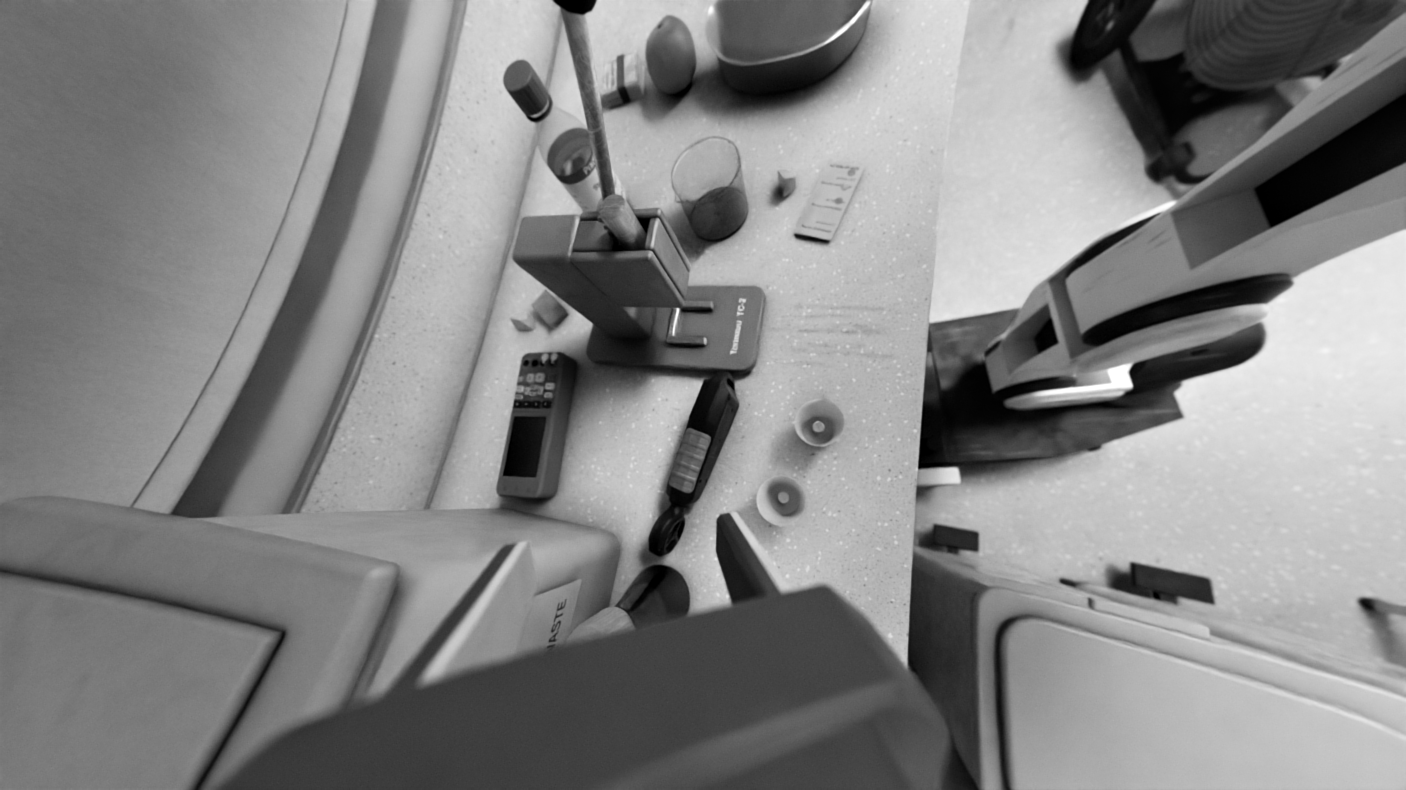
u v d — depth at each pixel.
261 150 0.285
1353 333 0.941
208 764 0.132
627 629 0.062
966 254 1.196
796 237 0.371
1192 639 0.450
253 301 0.284
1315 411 0.923
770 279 0.369
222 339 0.274
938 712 0.062
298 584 0.144
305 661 0.134
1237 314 0.440
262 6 0.289
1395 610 0.821
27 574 0.177
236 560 0.154
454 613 0.081
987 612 0.497
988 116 1.278
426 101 0.401
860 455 0.308
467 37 0.429
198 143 0.266
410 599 0.163
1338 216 0.353
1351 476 0.891
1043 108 1.234
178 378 0.263
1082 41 1.201
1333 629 0.852
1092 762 0.438
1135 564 0.883
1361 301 0.951
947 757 0.636
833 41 0.368
